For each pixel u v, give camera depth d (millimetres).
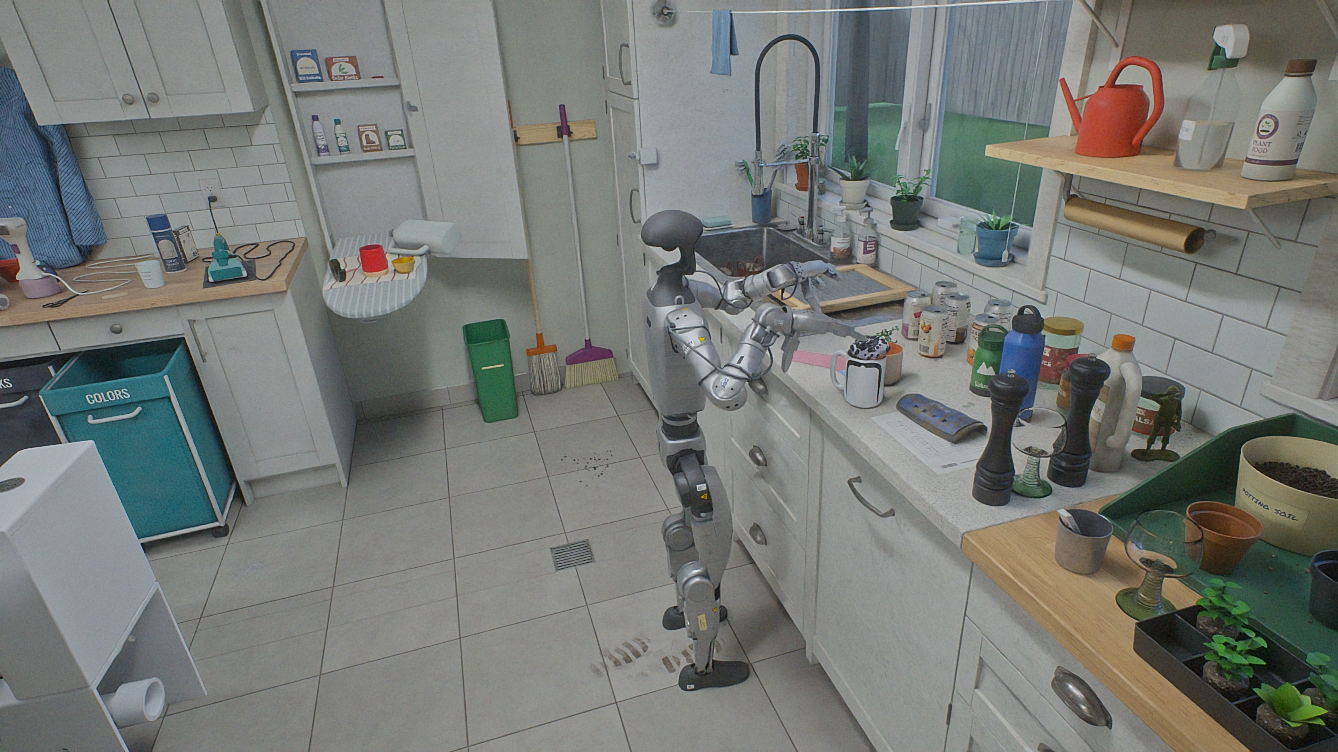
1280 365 1331
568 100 3371
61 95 2590
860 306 2195
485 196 3139
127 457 2624
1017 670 1234
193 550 2825
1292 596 1089
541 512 2912
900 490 1422
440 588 2552
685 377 1740
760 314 1552
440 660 2265
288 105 3065
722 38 2237
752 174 3115
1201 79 1395
